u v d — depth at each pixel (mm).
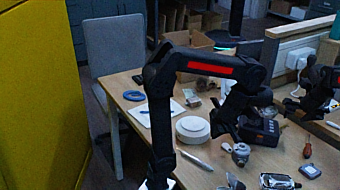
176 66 615
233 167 941
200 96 1330
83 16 2990
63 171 1479
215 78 1489
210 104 1272
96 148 2085
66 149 1521
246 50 1373
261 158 980
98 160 1979
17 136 1038
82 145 1793
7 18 974
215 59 658
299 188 870
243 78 712
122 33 1952
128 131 2095
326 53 1319
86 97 2694
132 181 1822
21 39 1065
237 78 703
